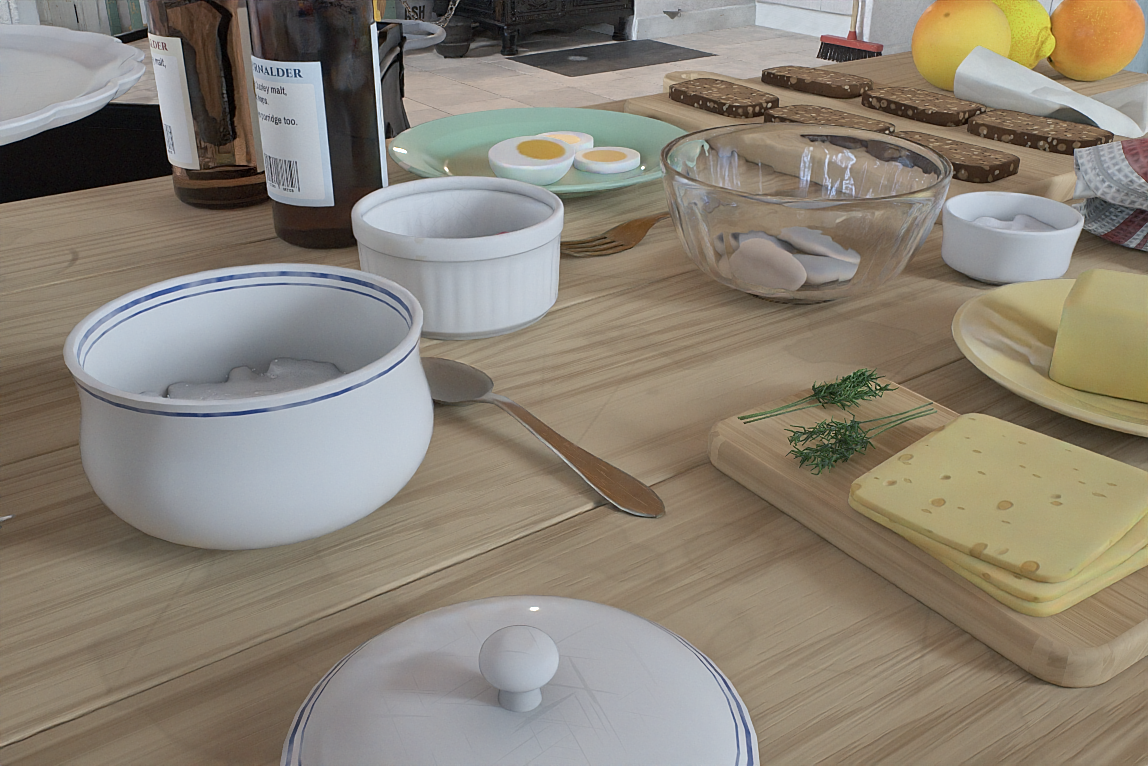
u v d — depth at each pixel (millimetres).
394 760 237
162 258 567
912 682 289
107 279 541
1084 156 572
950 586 307
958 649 301
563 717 246
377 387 318
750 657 298
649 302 516
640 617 292
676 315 502
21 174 914
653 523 354
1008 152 682
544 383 442
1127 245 571
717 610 316
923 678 291
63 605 318
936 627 309
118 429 306
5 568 333
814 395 399
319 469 311
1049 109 754
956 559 309
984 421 369
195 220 620
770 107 766
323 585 326
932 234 600
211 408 294
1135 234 580
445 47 4822
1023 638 289
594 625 277
